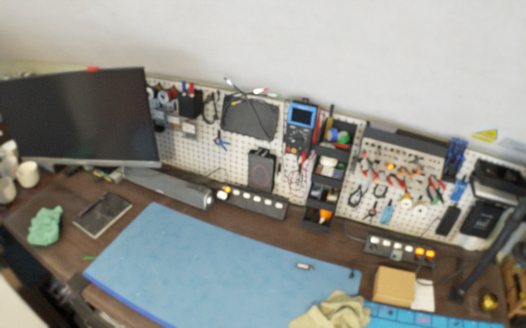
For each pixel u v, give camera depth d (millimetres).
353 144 909
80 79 721
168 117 1188
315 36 620
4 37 1136
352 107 913
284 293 819
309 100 972
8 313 693
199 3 612
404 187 770
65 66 1361
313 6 523
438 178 831
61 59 1291
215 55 854
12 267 1118
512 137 670
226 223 1052
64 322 1286
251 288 827
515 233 629
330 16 536
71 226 937
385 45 561
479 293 782
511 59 416
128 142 887
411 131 901
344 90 823
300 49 692
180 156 1304
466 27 409
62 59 1287
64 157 910
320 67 745
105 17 764
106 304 709
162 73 1127
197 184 1126
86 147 887
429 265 891
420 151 856
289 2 533
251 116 1053
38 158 904
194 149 1252
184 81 1037
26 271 1128
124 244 911
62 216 969
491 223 839
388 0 436
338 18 534
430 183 772
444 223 962
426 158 850
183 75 1087
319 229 1045
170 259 887
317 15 546
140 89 766
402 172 804
